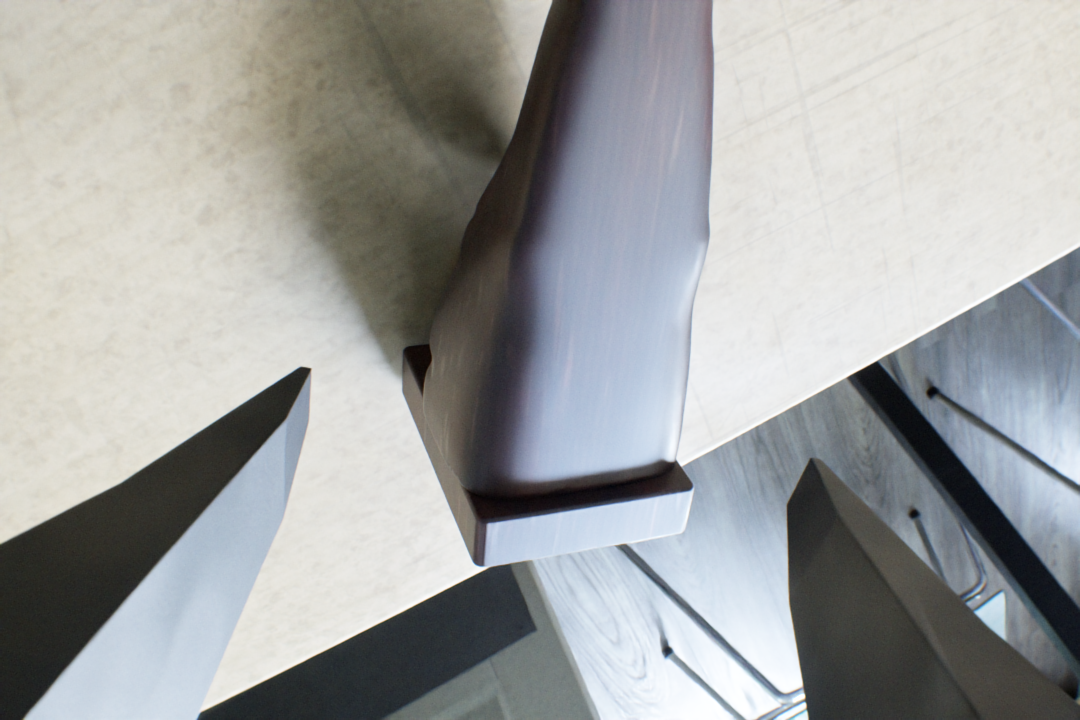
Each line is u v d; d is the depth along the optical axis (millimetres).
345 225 219
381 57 199
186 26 182
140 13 178
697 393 284
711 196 245
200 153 198
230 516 116
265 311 225
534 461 198
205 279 216
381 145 210
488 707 1514
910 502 2035
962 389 1865
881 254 274
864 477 1929
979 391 1887
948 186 267
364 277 228
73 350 215
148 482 109
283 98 197
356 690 1616
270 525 135
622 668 2062
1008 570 1215
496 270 181
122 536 99
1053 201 284
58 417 224
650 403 200
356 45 195
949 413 1896
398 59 200
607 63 159
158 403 231
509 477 199
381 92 203
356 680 1628
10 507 234
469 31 201
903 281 284
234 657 291
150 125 191
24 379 215
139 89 186
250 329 227
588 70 159
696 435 295
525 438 195
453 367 200
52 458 230
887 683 117
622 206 174
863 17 227
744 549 1942
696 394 284
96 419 228
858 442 1856
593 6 154
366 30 194
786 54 227
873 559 124
